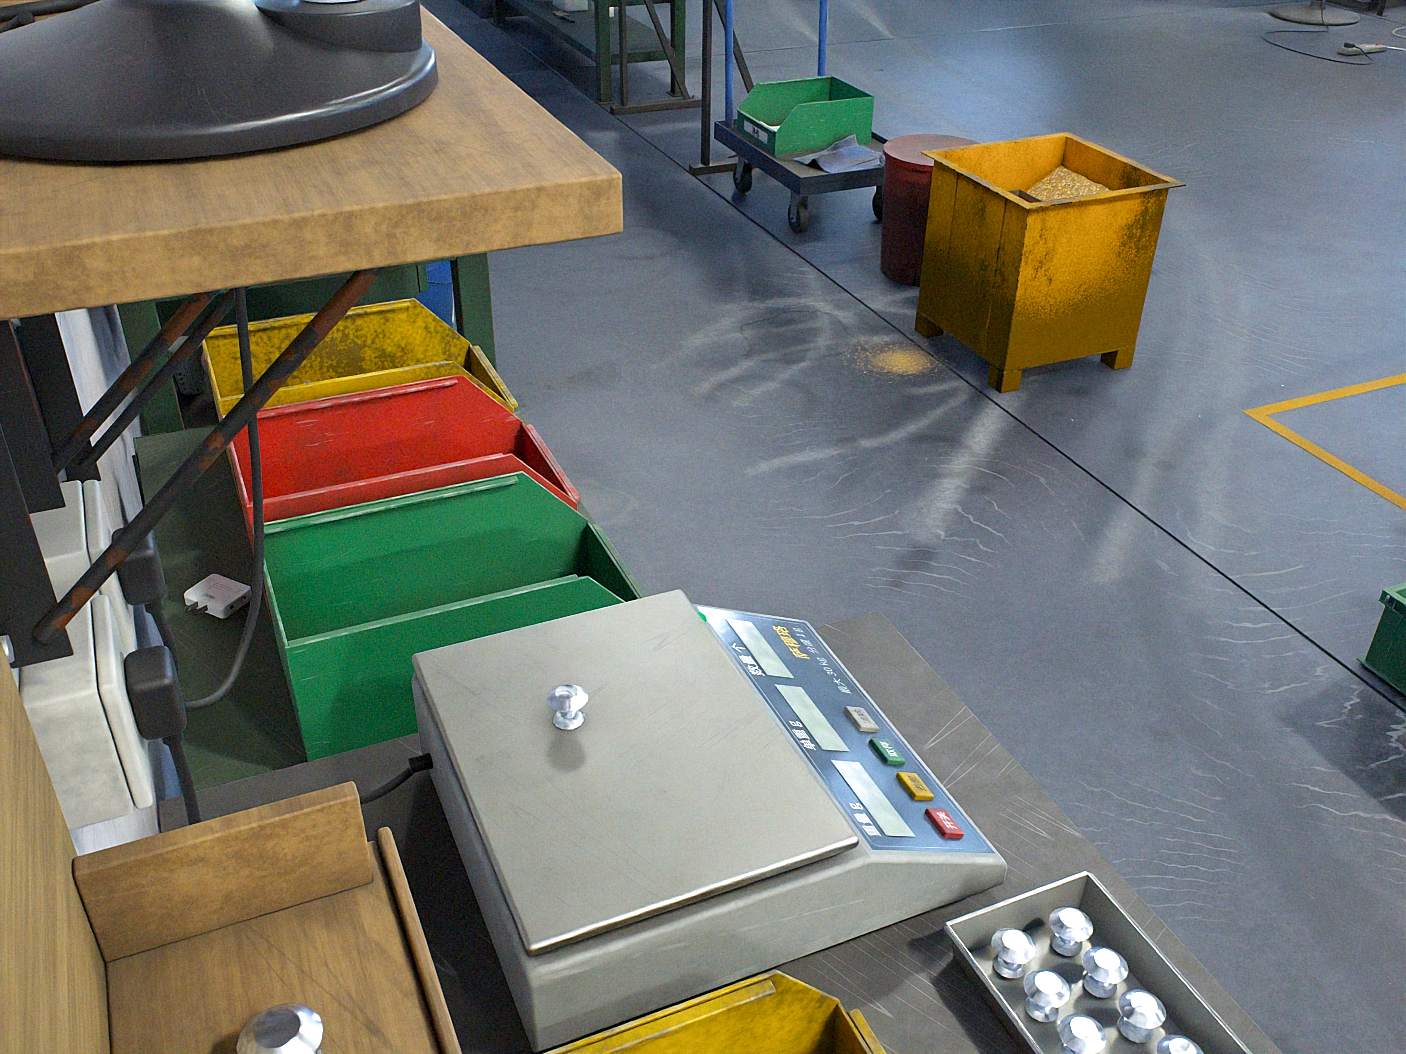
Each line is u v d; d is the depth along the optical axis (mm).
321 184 463
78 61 497
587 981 776
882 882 848
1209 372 3439
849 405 3255
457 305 2070
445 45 640
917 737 1055
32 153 474
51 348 947
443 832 962
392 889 537
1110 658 2421
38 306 420
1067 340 3319
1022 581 2625
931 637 2467
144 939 501
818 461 3019
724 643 1016
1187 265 4074
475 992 845
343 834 514
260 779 1005
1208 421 3209
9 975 344
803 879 816
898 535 2761
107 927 491
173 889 494
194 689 1246
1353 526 2814
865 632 1171
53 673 640
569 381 3346
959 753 1040
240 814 498
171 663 689
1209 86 5910
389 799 989
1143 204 3189
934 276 3487
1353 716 2293
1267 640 2473
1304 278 3997
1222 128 5349
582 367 3415
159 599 793
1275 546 2745
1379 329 3685
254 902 514
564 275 3939
